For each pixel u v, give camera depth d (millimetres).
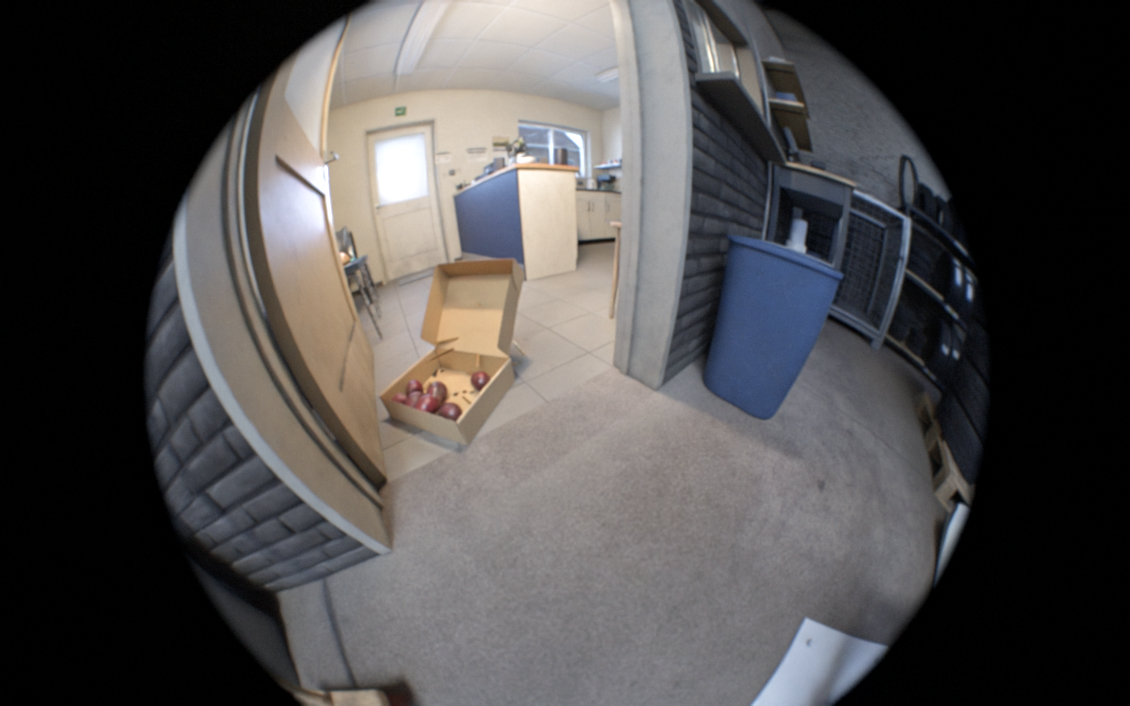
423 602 318
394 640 228
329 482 307
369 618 249
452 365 955
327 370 420
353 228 1977
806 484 467
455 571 387
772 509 441
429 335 885
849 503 365
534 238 1824
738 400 722
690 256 604
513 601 348
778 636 190
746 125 442
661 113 375
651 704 152
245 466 142
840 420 619
